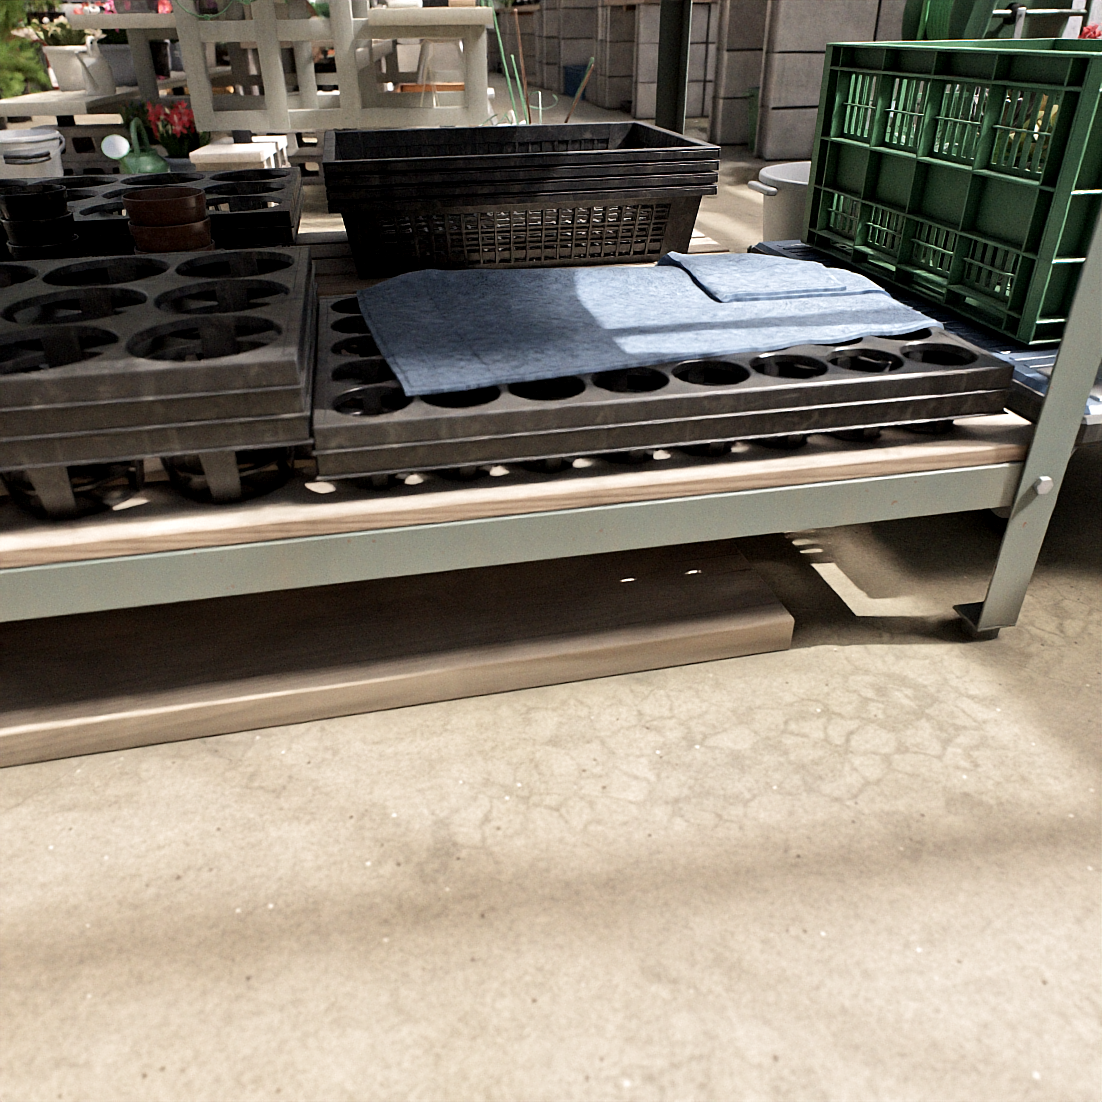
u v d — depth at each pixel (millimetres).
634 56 5022
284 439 612
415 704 757
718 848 624
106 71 2912
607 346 749
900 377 688
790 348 747
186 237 1005
